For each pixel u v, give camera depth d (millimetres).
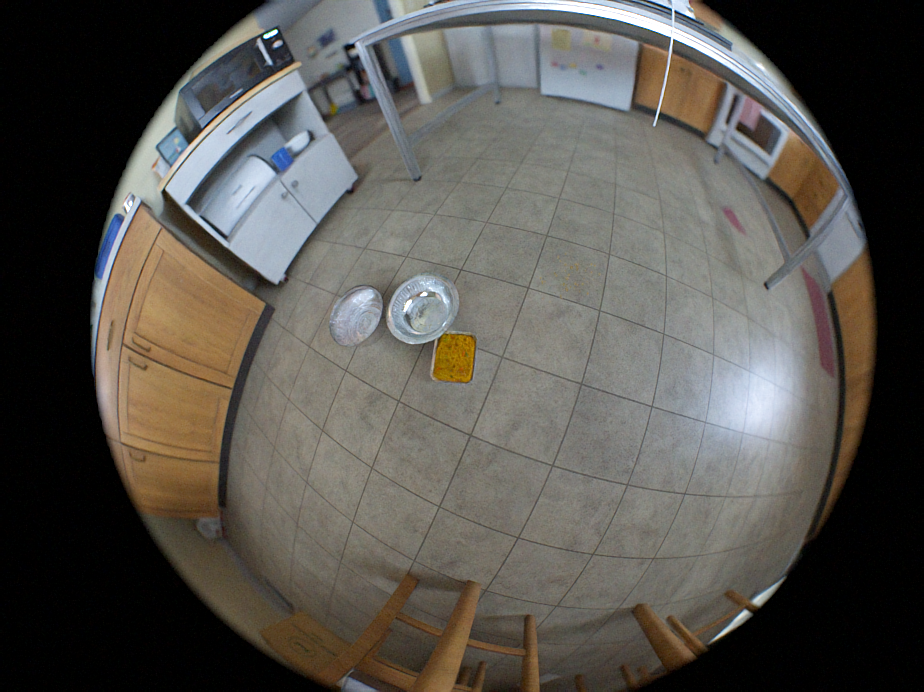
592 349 628
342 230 970
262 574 353
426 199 946
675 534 373
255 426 669
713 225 727
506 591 397
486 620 346
